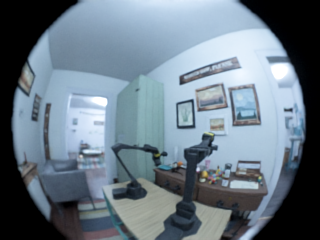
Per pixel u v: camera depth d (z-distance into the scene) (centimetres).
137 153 123.4
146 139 134.1
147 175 130.1
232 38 66.6
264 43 31.1
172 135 145.0
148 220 37.2
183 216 32.2
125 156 153.5
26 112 38.2
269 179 38.7
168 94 155.2
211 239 16.2
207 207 43.5
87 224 51.8
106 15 49.2
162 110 158.1
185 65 129.9
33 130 62.1
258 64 50.9
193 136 118.8
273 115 45.8
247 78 66.1
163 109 159.7
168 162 147.2
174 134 142.3
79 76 151.4
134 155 129.5
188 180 35.4
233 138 81.1
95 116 510.3
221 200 47.8
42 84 73.8
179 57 138.4
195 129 117.3
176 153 126.4
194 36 94.0
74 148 406.2
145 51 133.2
